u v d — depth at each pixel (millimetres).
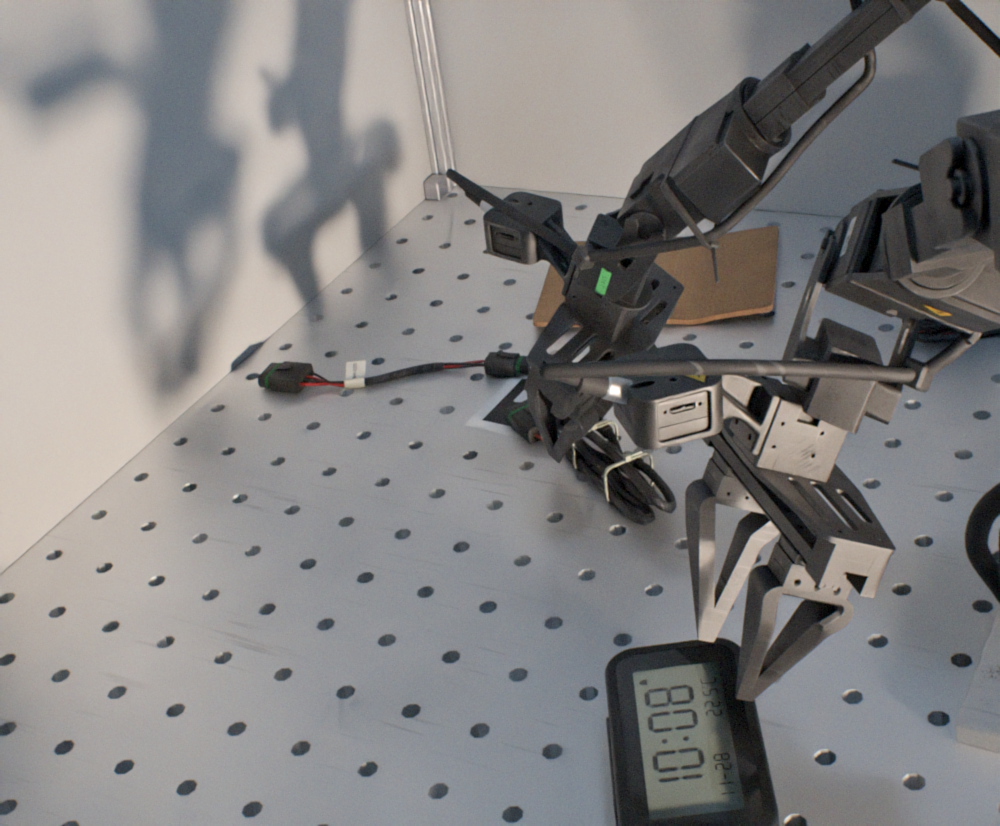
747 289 1348
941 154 489
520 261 1113
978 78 1335
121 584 1153
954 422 1157
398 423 1277
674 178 973
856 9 923
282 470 1246
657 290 1151
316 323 1446
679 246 998
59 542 1211
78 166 1208
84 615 1128
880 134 1400
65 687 1065
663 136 1510
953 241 495
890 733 911
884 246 679
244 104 1369
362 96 1520
